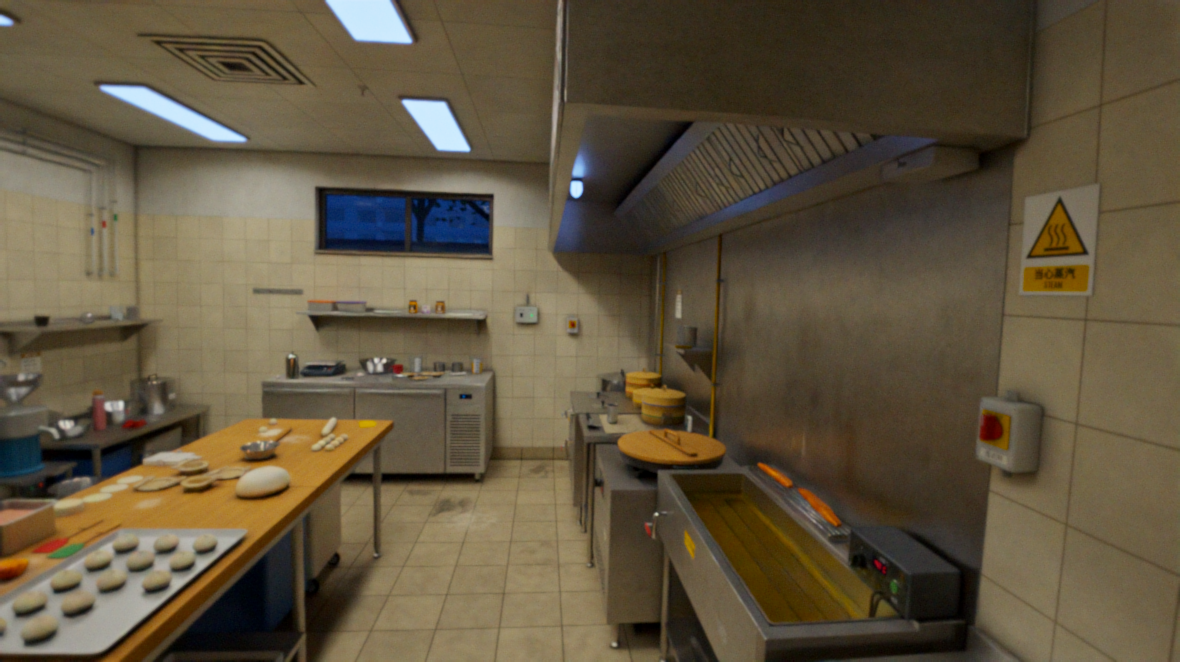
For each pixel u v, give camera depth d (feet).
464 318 16.380
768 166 6.588
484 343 16.491
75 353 13.269
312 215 15.728
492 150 14.985
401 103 11.265
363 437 9.255
